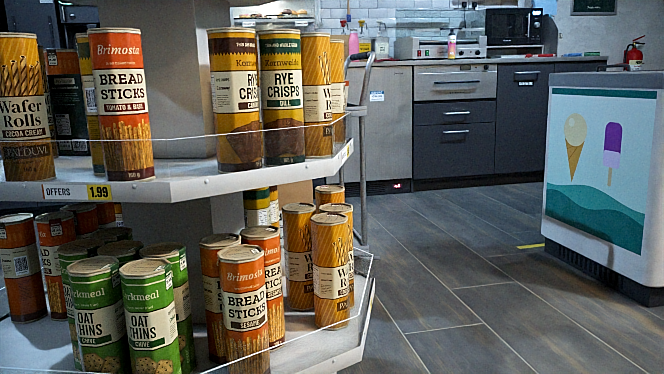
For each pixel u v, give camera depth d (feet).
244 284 2.806
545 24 13.192
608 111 6.534
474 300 6.588
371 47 13.425
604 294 6.649
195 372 3.118
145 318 2.641
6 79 2.634
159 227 3.615
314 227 3.478
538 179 13.343
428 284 7.127
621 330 5.731
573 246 7.409
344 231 3.475
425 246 8.679
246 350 2.882
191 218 3.564
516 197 11.809
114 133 2.623
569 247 7.499
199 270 3.640
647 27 15.450
